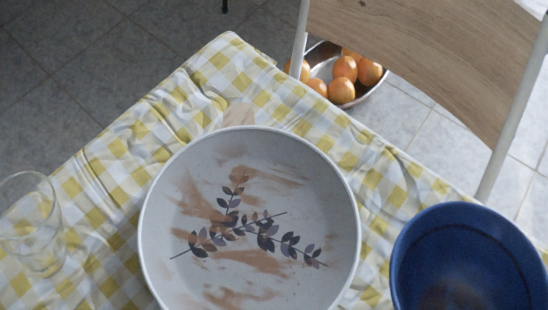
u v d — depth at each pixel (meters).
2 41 1.868
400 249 0.408
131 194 0.535
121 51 1.811
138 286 0.467
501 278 0.412
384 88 1.645
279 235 0.489
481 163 1.427
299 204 0.511
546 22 0.600
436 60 0.746
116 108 1.637
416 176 0.528
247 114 0.605
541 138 1.467
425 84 0.768
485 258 0.424
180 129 0.589
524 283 0.390
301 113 0.597
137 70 1.747
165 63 1.764
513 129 0.661
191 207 0.514
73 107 1.644
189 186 0.530
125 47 1.824
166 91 0.618
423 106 1.585
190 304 0.441
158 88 0.624
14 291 0.461
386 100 1.611
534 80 0.629
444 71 0.739
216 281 0.460
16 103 1.661
